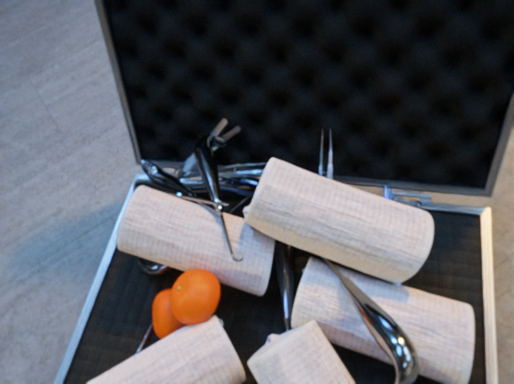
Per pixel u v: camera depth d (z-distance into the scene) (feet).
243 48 1.546
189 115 1.750
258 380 1.228
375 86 1.522
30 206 2.199
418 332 1.265
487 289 1.496
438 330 1.255
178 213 1.490
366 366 1.453
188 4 1.493
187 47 1.597
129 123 1.831
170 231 1.461
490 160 1.602
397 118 1.574
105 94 2.515
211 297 1.368
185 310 1.352
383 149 1.692
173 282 1.695
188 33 1.573
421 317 1.280
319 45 1.485
